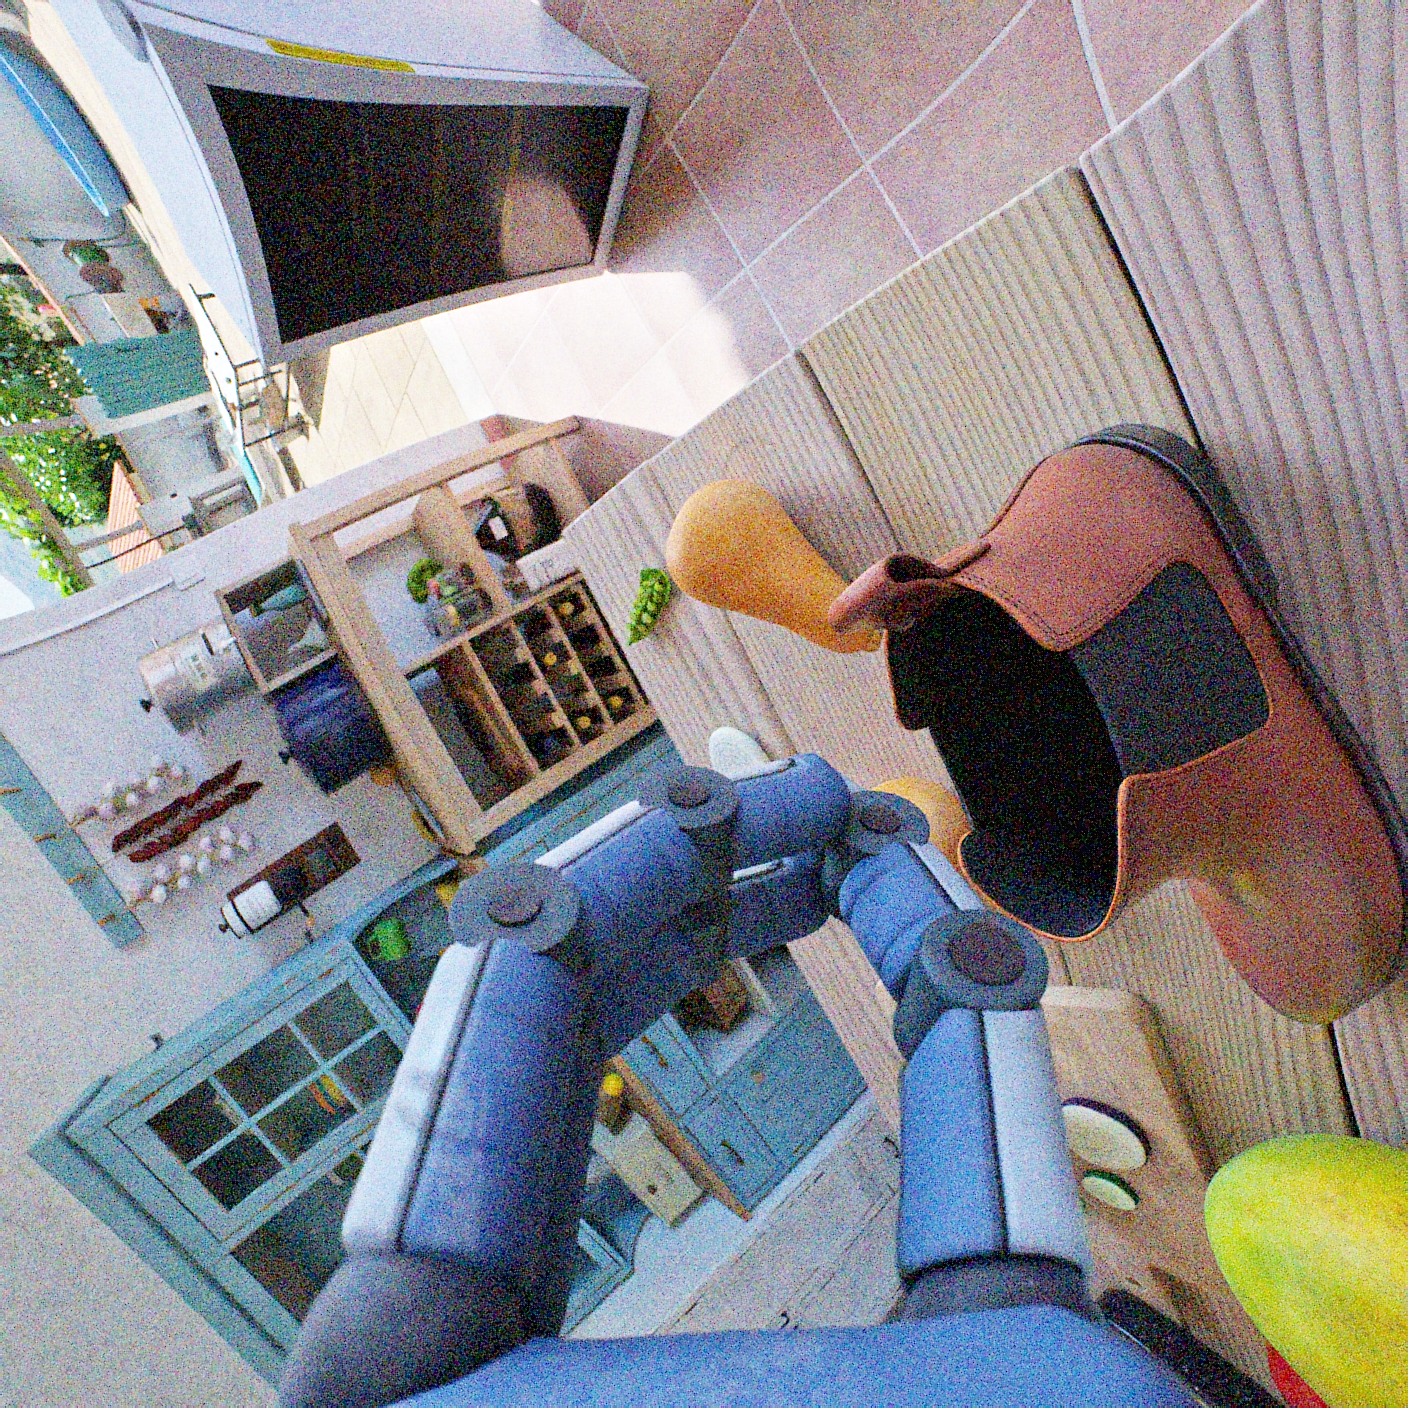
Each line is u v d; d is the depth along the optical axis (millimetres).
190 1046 1364
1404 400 162
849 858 101
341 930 1726
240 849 1707
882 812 106
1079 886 180
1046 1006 396
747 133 1093
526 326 1900
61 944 1425
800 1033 2167
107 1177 1242
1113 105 721
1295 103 152
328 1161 1489
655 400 1688
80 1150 1226
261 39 783
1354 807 199
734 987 2161
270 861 1753
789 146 1057
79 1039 1425
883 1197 2236
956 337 258
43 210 5760
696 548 347
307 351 1144
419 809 1906
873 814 105
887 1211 2245
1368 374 165
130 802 1512
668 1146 2070
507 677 2224
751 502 346
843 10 867
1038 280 220
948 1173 59
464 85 937
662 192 1305
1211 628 176
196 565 1684
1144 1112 372
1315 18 146
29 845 1410
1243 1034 311
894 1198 2266
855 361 298
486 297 1363
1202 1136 368
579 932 74
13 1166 1355
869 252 1087
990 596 145
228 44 749
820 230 1124
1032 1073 67
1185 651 163
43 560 5398
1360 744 206
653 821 88
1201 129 164
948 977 78
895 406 297
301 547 1497
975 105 824
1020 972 78
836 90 941
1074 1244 51
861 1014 620
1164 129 169
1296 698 198
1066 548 162
